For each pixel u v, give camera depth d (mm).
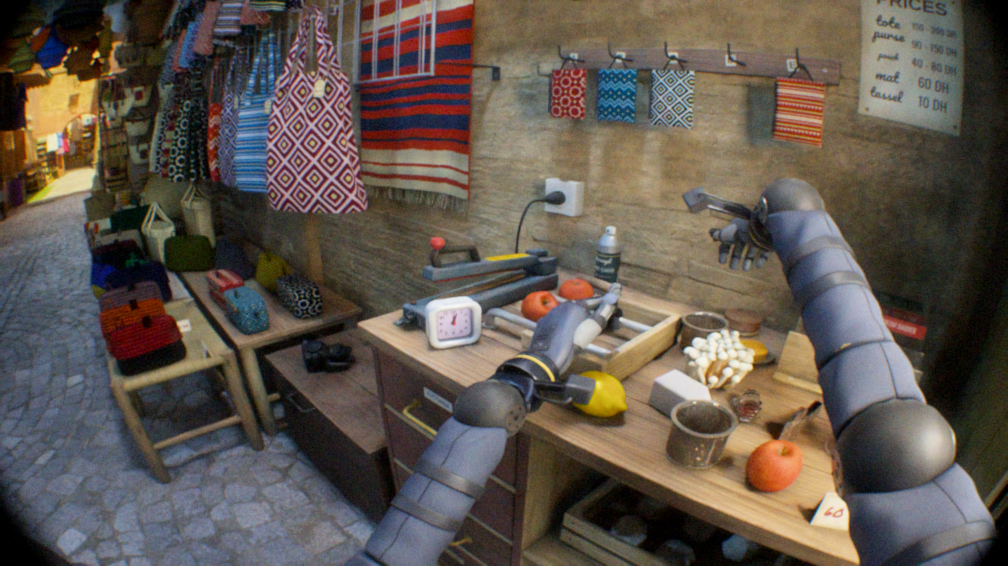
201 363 1299
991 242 529
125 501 1120
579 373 673
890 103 601
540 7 1031
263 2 1223
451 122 1318
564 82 962
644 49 877
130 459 1321
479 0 1150
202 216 2323
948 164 558
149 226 2065
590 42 973
